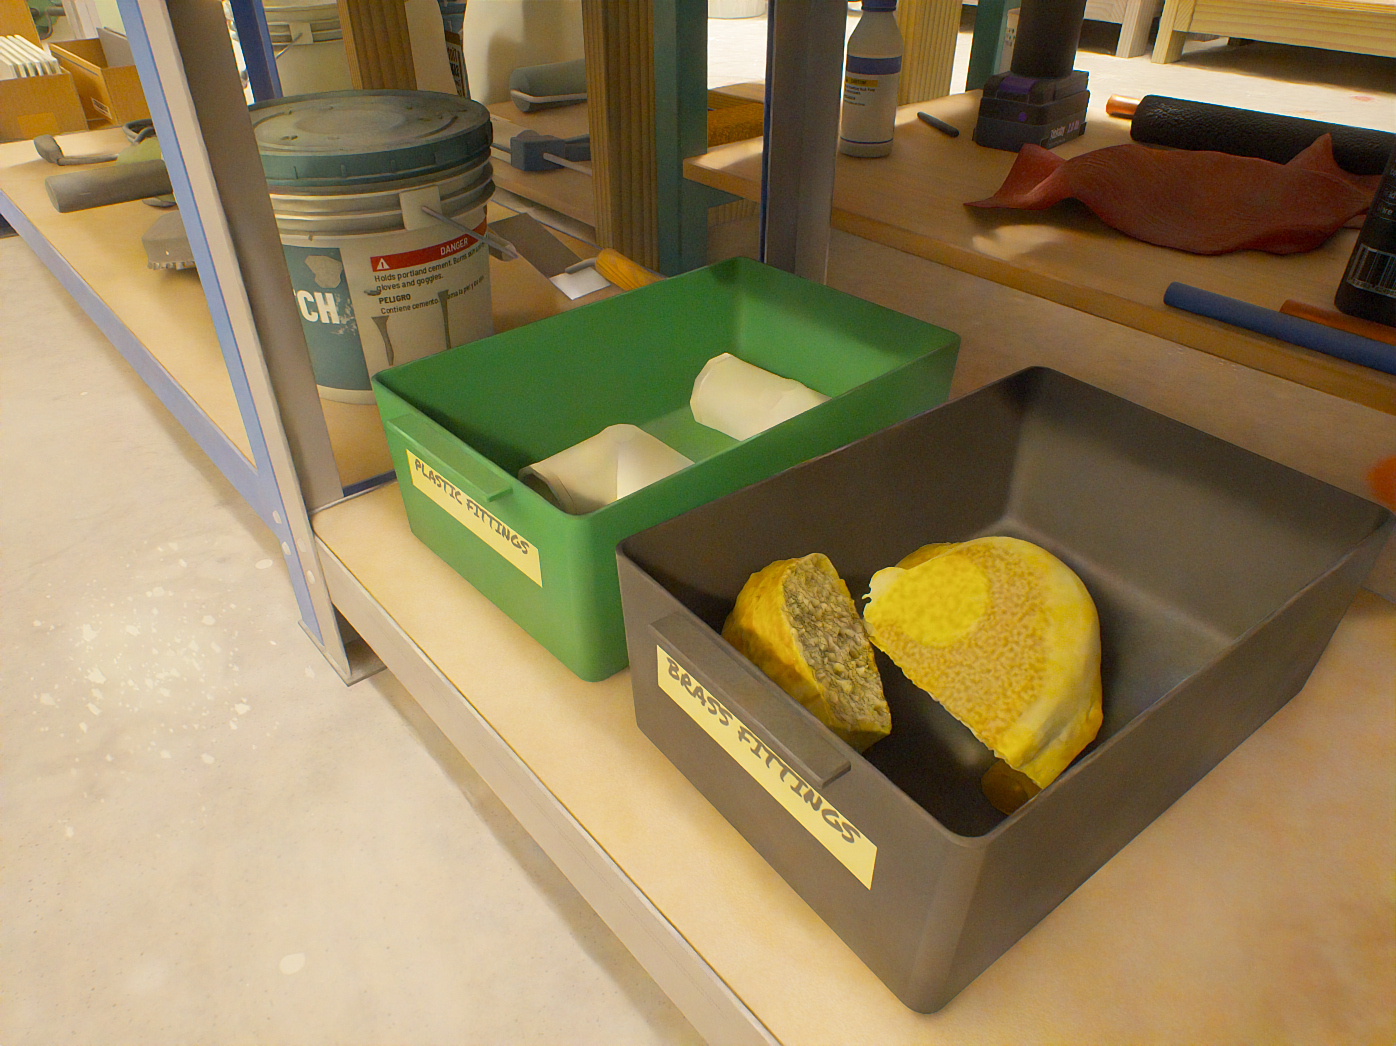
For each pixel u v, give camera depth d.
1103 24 3.172
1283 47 2.814
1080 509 0.578
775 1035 0.359
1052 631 0.399
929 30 1.285
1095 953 0.385
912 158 0.985
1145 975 0.378
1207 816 0.439
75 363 1.096
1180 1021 0.363
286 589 0.764
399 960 0.510
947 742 0.470
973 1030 0.360
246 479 0.706
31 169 1.310
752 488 0.461
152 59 0.482
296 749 0.629
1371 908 0.401
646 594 0.409
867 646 0.440
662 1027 0.482
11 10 1.647
